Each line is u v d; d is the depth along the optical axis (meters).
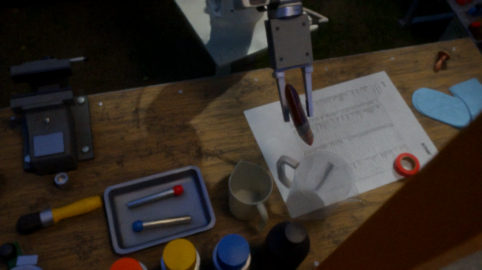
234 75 1.147
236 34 1.263
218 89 1.121
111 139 1.023
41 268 0.794
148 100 1.086
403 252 0.303
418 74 1.203
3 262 0.867
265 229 0.947
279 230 0.766
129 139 1.027
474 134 0.215
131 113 1.063
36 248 0.886
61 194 0.947
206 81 1.130
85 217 0.926
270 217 0.962
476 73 1.224
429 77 1.201
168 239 0.888
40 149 0.900
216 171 1.006
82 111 1.038
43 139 0.912
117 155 1.004
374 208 0.994
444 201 0.248
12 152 0.985
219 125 1.068
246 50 1.236
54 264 0.874
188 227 0.932
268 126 1.078
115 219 0.916
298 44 0.777
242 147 1.043
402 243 0.302
